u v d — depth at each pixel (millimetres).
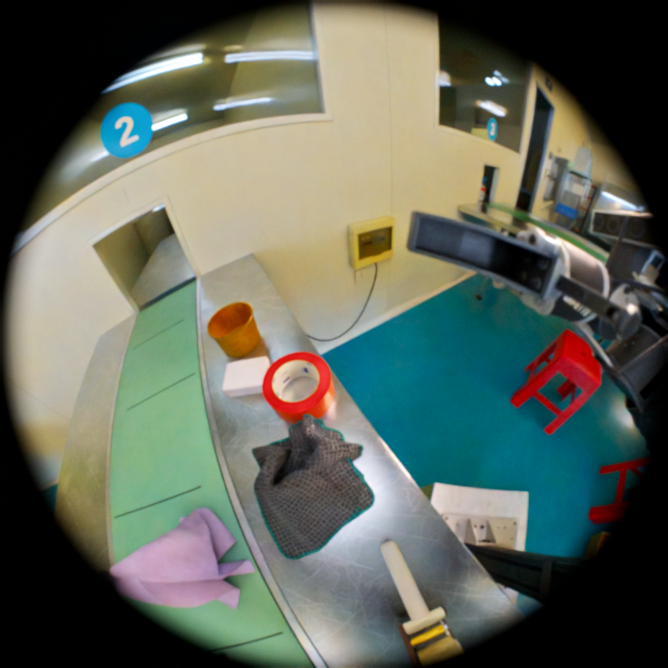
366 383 1250
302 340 464
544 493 625
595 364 601
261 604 143
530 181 2040
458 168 1046
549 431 817
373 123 676
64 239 340
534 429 872
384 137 744
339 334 1469
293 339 469
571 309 94
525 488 679
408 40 400
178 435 323
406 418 1076
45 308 379
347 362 1365
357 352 1412
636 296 68
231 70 1376
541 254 80
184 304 632
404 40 399
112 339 562
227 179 596
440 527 204
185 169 491
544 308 97
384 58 455
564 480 624
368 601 146
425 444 963
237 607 135
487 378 1160
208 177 554
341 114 601
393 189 965
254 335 449
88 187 314
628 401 99
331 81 484
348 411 347
